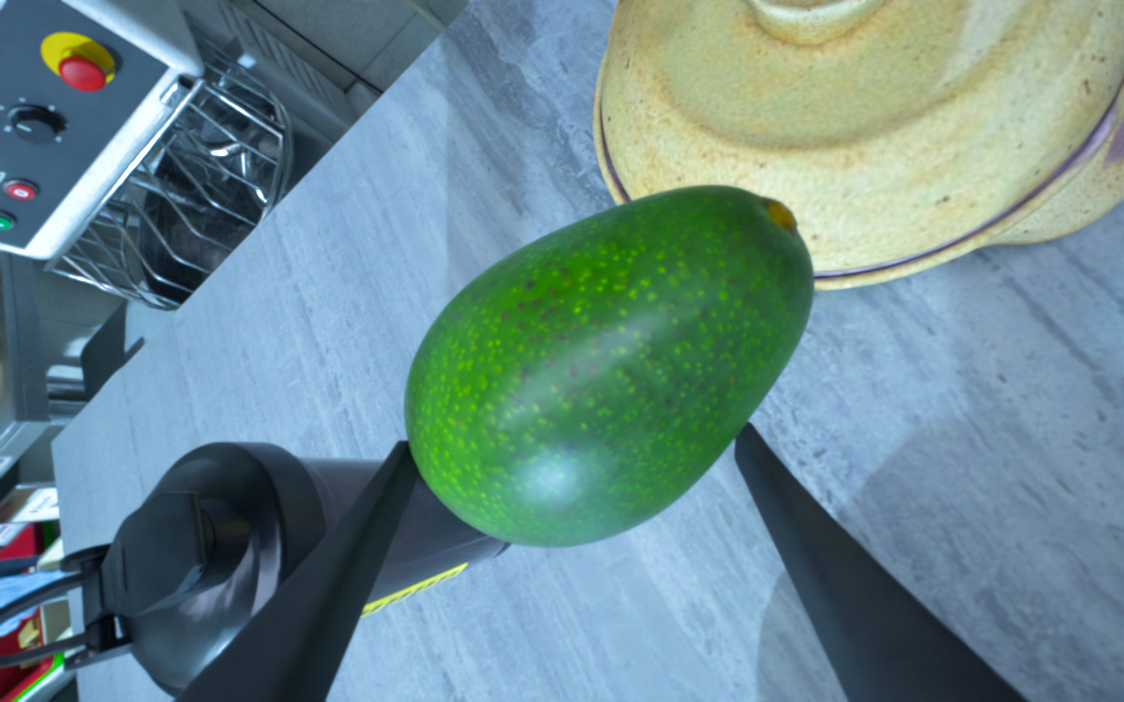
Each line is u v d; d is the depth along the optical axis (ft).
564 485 0.283
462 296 0.327
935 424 0.909
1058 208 0.724
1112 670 0.762
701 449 0.296
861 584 0.249
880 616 0.233
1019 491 0.845
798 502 0.303
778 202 0.302
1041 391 0.857
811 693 0.911
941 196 0.689
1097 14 0.637
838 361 0.993
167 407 1.892
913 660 0.213
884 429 0.940
